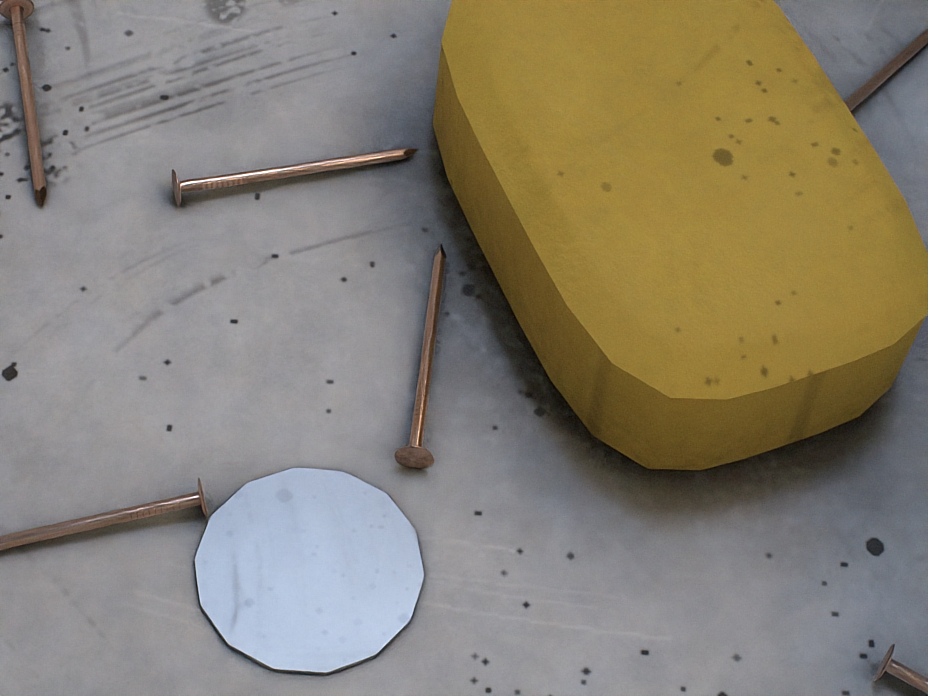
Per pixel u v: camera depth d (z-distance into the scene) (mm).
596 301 446
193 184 500
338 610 444
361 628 442
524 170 463
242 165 511
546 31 483
